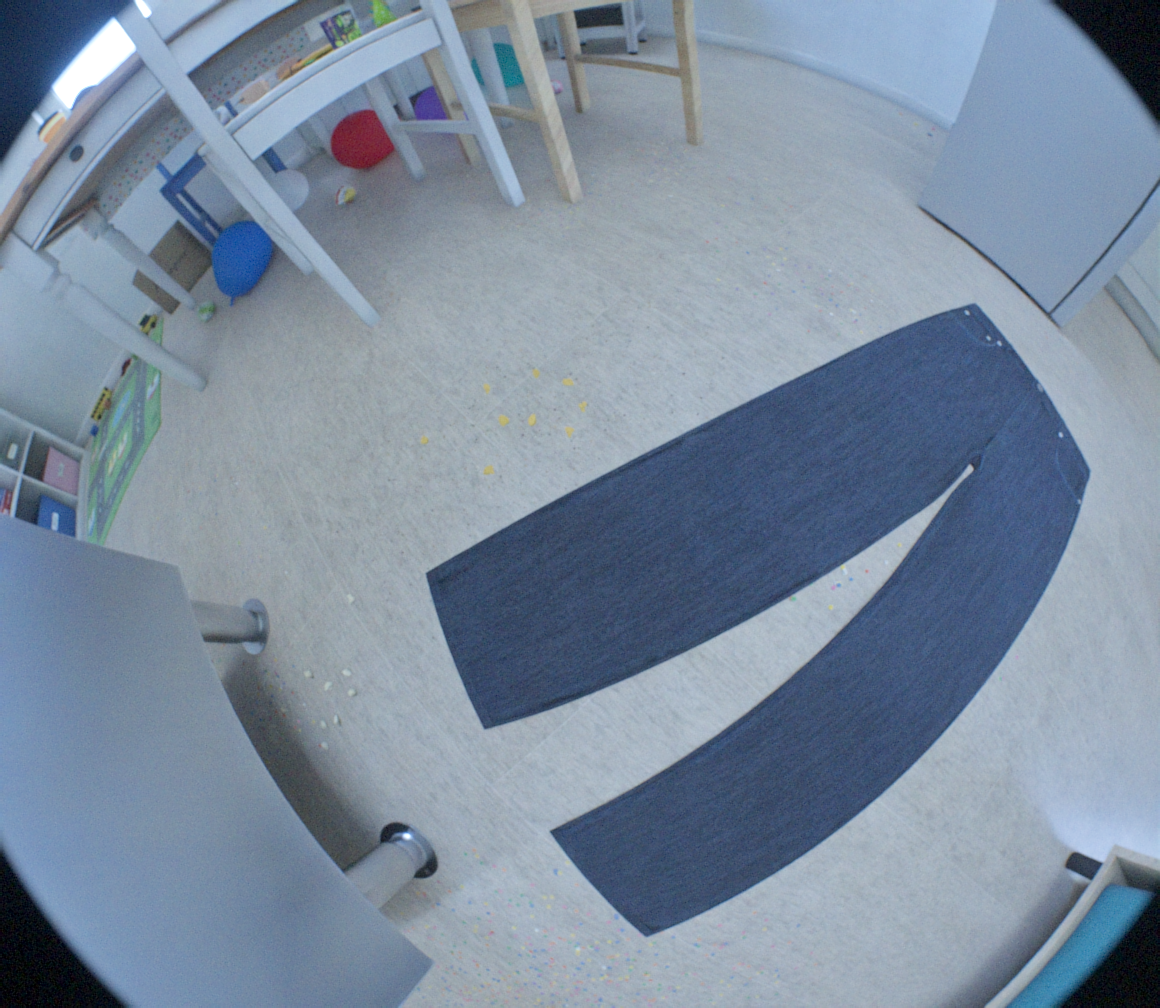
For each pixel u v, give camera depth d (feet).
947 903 0.766
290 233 1.322
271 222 1.787
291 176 2.638
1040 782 0.835
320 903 0.634
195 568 1.836
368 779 1.365
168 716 0.715
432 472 1.712
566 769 1.304
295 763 1.415
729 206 1.971
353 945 0.567
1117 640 0.881
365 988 0.442
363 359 1.997
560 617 1.451
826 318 1.664
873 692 1.195
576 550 1.512
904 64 1.890
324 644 1.565
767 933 0.950
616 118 2.524
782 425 1.532
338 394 1.955
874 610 1.277
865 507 1.391
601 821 1.213
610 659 1.386
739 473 1.505
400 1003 0.453
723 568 1.418
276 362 2.180
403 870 1.052
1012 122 0.700
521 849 1.220
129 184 1.364
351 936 0.595
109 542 2.213
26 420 1.814
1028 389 1.367
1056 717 0.919
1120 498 1.073
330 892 0.699
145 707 0.647
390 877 0.972
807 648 1.304
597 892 1.128
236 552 1.797
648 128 2.399
